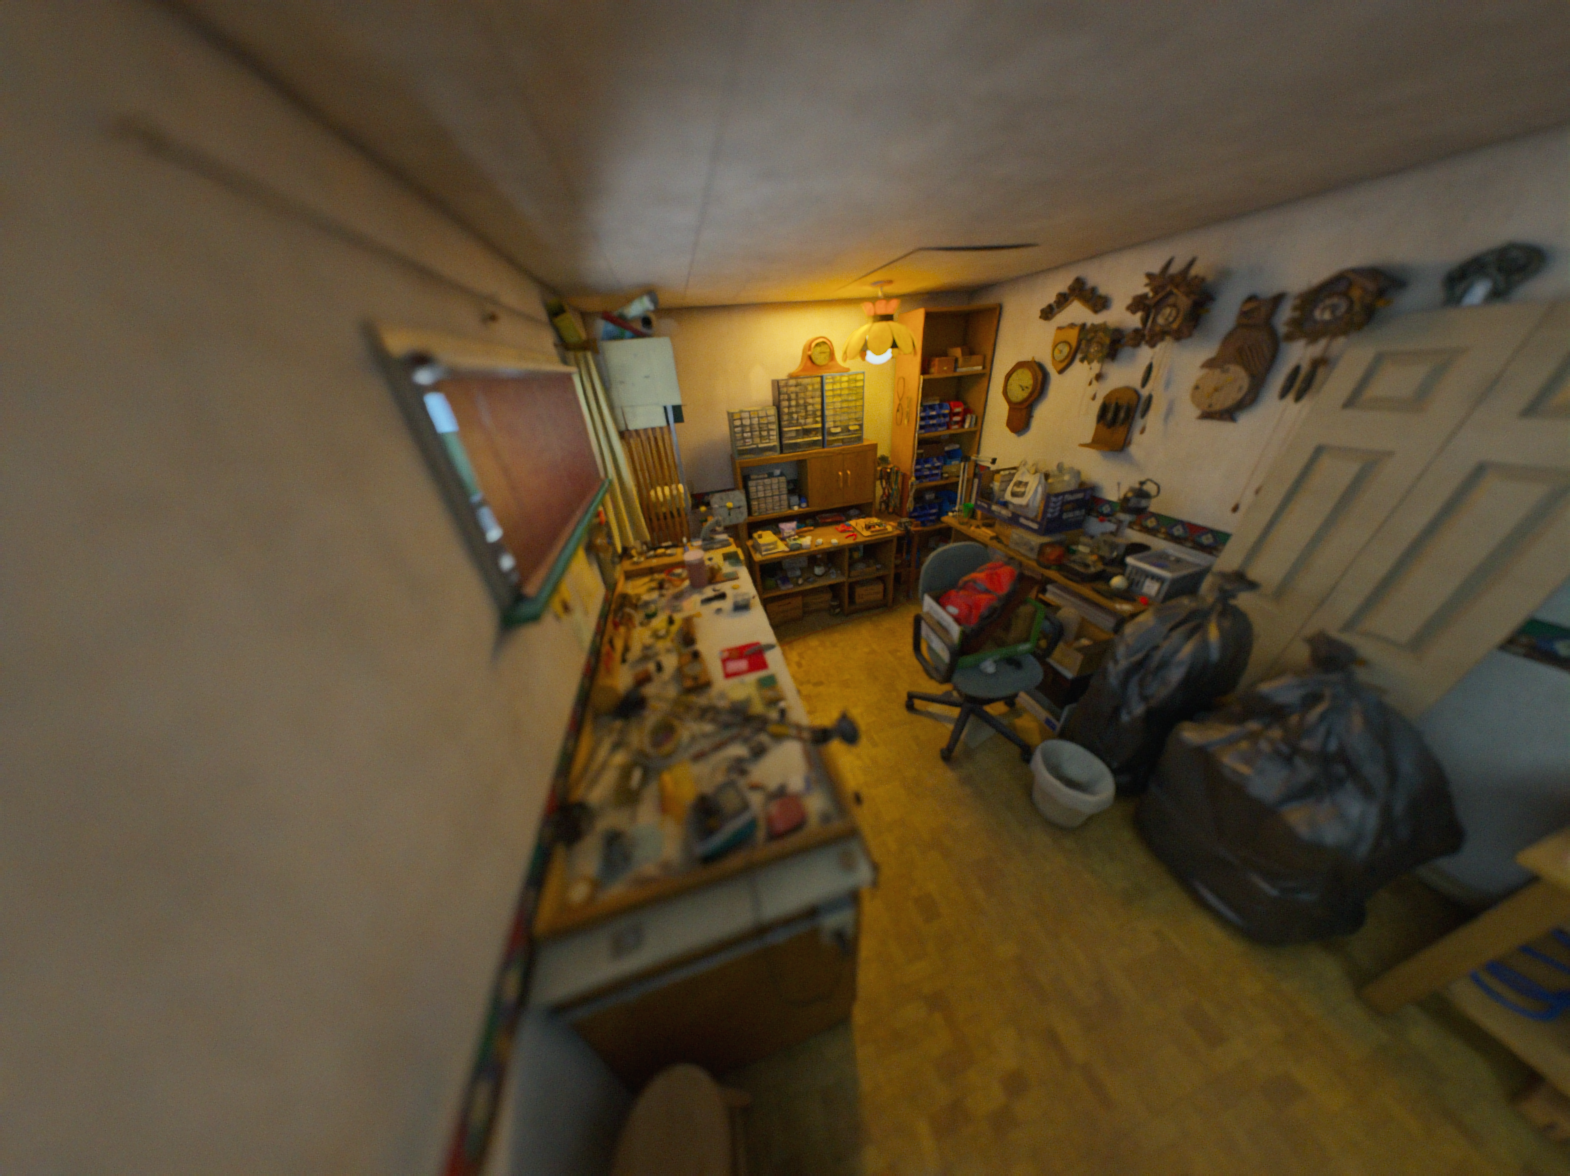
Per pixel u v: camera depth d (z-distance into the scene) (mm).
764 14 462
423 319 728
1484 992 1011
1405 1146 927
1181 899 1363
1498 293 1049
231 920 314
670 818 894
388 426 588
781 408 2546
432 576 622
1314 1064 1039
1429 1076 1009
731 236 1214
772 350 2633
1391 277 1202
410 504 603
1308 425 1368
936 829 1626
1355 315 1213
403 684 526
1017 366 2468
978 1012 1168
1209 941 1264
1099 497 2190
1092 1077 1049
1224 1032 1098
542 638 974
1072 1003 1169
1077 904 1373
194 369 359
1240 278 1516
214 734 325
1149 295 1803
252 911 328
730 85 576
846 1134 1001
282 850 357
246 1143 299
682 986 797
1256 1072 1035
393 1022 428
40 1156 218
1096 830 1575
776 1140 1002
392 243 679
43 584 255
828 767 922
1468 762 1233
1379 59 644
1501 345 1046
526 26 450
